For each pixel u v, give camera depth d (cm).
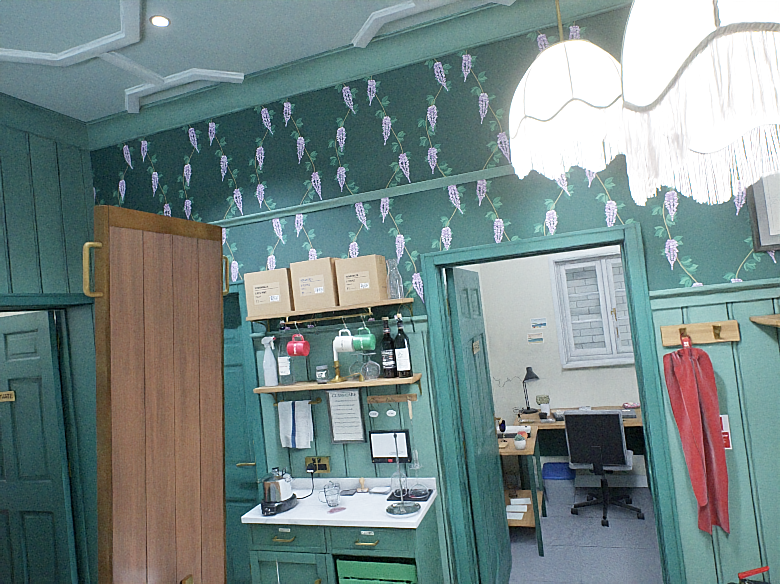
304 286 269.2
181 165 317.8
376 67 274.8
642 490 457.4
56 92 283.6
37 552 337.5
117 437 117.0
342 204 282.1
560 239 244.6
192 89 298.0
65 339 333.9
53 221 310.8
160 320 129.9
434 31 259.2
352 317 281.4
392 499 255.8
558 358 489.4
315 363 288.7
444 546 265.3
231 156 306.1
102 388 114.6
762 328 220.5
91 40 238.6
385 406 275.4
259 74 286.1
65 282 313.6
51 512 333.9
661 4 68.4
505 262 505.1
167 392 131.9
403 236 271.9
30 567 339.5
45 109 300.6
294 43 260.8
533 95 158.4
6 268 281.7
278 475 261.6
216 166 309.5
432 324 264.7
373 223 277.3
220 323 152.6
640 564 338.0
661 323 232.9
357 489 273.9
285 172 294.5
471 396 291.8
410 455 268.2
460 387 278.4
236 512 318.5
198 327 143.6
